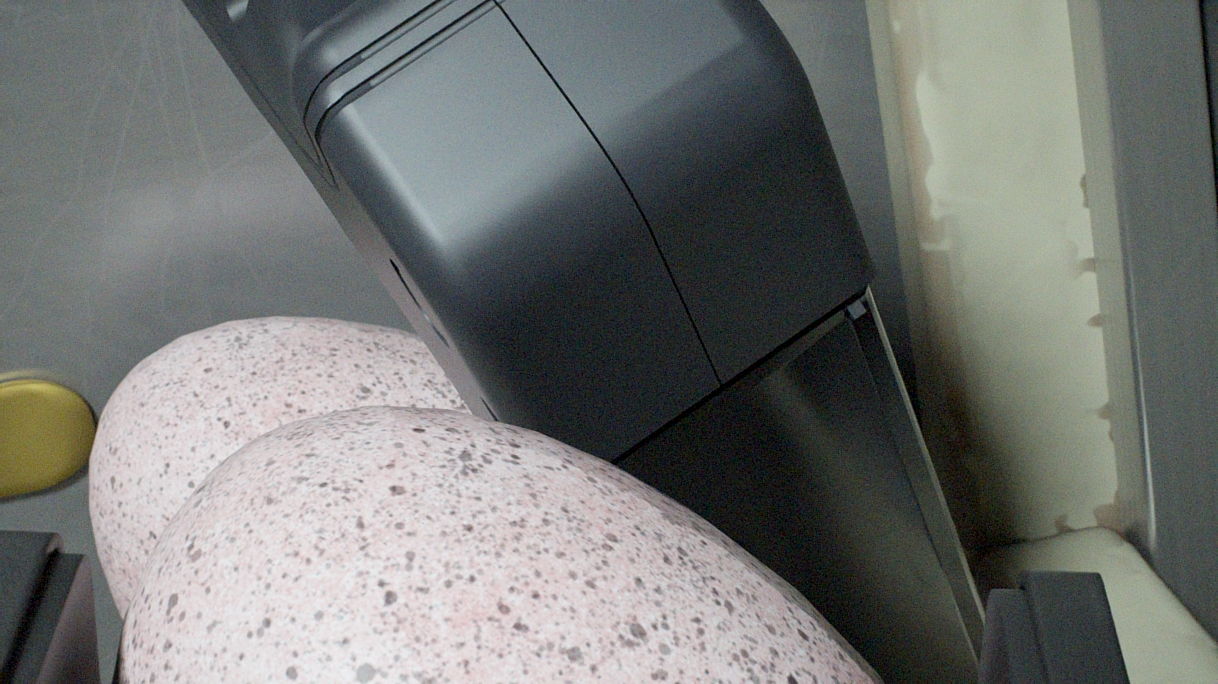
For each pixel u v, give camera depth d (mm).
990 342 310
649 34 194
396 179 192
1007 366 311
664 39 194
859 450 229
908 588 249
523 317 195
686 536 174
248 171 319
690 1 195
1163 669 282
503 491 167
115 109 314
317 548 163
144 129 315
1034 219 305
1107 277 303
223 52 246
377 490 165
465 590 161
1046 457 316
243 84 249
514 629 160
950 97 298
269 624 161
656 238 197
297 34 218
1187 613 294
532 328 197
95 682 176
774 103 195
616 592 165
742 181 198
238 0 228
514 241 192
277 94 218
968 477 316
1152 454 305
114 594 296
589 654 161
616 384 206
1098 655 162
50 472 325
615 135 193
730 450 219
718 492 222
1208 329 300
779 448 223
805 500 230
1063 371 313
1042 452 316
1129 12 286
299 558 163
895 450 233
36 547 169
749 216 201
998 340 310
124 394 292
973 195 303
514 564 163
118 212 318
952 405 313
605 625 163
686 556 171
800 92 196
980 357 310
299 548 163
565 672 160
